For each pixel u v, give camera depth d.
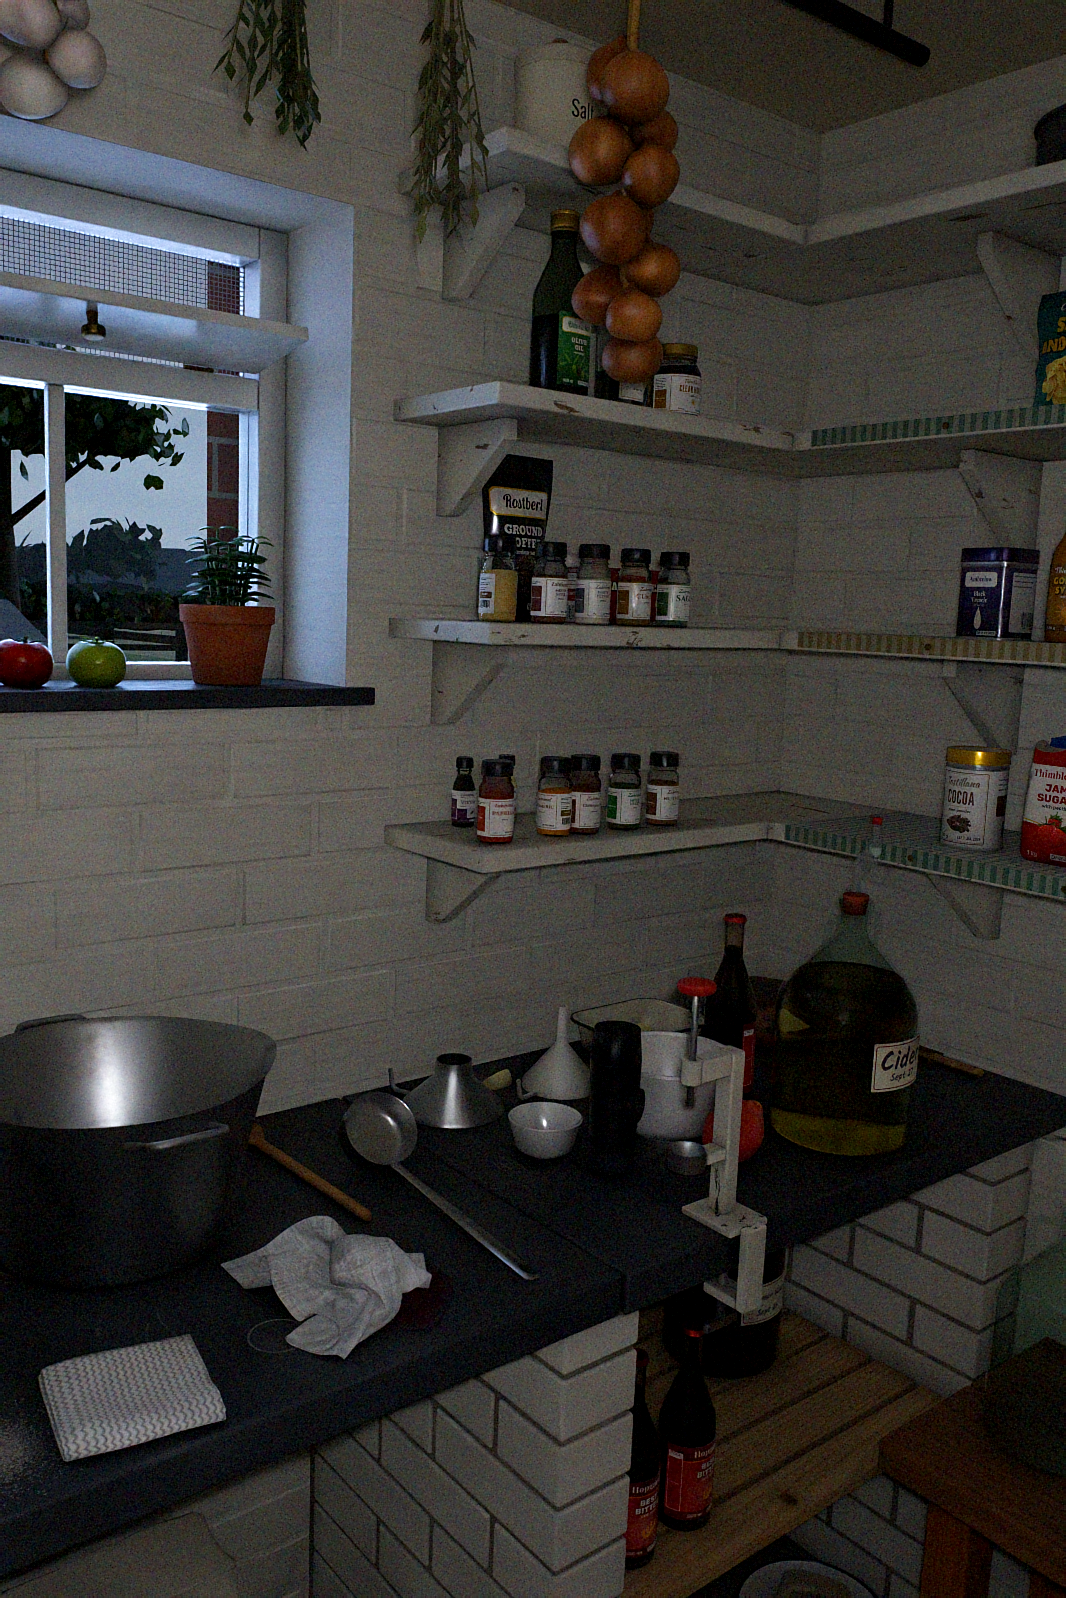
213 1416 1.000
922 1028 1.967
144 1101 1.417
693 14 1.626
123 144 1.352
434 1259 1.275
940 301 1.867
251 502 1.692
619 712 1.909
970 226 1.600
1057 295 1.585
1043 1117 1.743
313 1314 1.161
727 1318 1.400
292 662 1.716
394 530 1.623
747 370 1.978
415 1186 1.405
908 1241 1.879
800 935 2.144
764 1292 1.854
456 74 1.122
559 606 1.570
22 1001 1.409
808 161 1.999
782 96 1.872
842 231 1.662
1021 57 1.711
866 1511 1.971
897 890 1.986
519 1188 1.439
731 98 1.882
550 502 1.775
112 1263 1.185
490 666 1.586
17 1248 1.190
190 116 1.391
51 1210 1.158
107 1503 0.942
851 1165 1.532
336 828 1.630
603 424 1.565
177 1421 0.990
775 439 1.722
